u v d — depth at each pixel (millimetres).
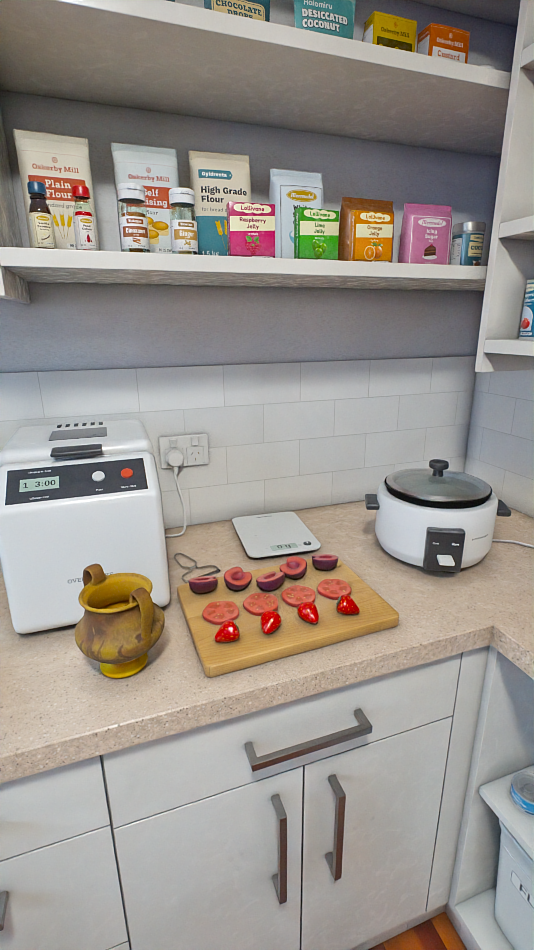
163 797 688
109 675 681
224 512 1221
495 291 918
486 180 1210
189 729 646
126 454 814
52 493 731
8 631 791
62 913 687
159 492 777
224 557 1035
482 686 868
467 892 1033
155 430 1100
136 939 754
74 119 889
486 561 1011
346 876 895
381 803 867
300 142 1034
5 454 772
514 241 900
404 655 748
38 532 720
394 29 927
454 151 1154
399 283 1020
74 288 968
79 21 649
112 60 745
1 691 662
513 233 852
